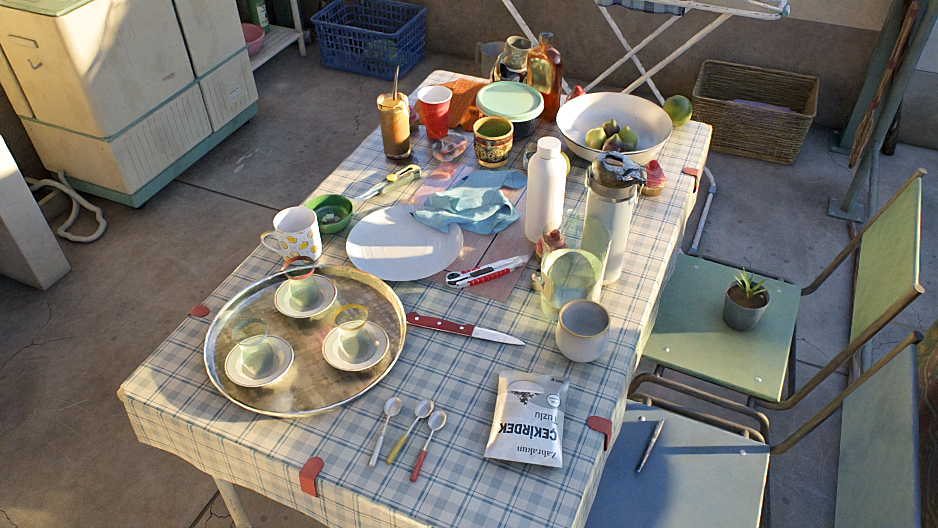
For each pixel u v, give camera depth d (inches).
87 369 84.90
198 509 71.44
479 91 66.46
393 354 47.70
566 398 45.01
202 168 115.46
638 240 56.17
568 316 47.38
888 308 49.60
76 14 87.38
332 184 62.18
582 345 44.97
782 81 118.39
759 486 53.09
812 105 111.71
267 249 55.92
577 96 68.38
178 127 107.96
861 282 56.57
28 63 90.46
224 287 52.82
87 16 88.84
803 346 86.22
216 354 47.90
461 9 136.24
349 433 43.29
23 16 87.54
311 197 60.83
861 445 43.83
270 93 133.23
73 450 76.67
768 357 62.19
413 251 55.35
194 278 96.33
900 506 37.13
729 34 118.87
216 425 43.84
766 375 60.74
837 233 101.64
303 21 153.48
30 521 70.71
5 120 104.50
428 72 138.55
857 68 114.07
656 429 56.24
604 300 51.35
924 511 40.45
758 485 53.15
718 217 104.61
